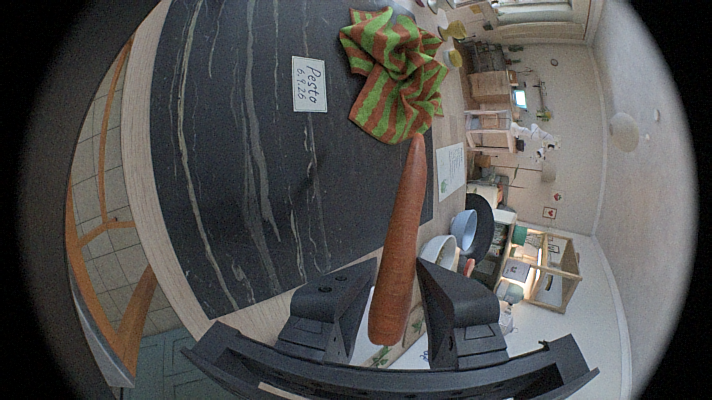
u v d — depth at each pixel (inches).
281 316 7.39
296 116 6.47
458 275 3.37
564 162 79.50
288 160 6.63
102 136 11.29
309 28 5.74
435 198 13.92
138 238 21.72
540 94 78.90
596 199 62.39
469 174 113.20
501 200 121.43
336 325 2.64
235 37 4.19
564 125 72.20
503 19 54.66
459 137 15.59
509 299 45.03
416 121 9.52
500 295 47.25
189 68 3.61
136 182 3.35
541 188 98.13
